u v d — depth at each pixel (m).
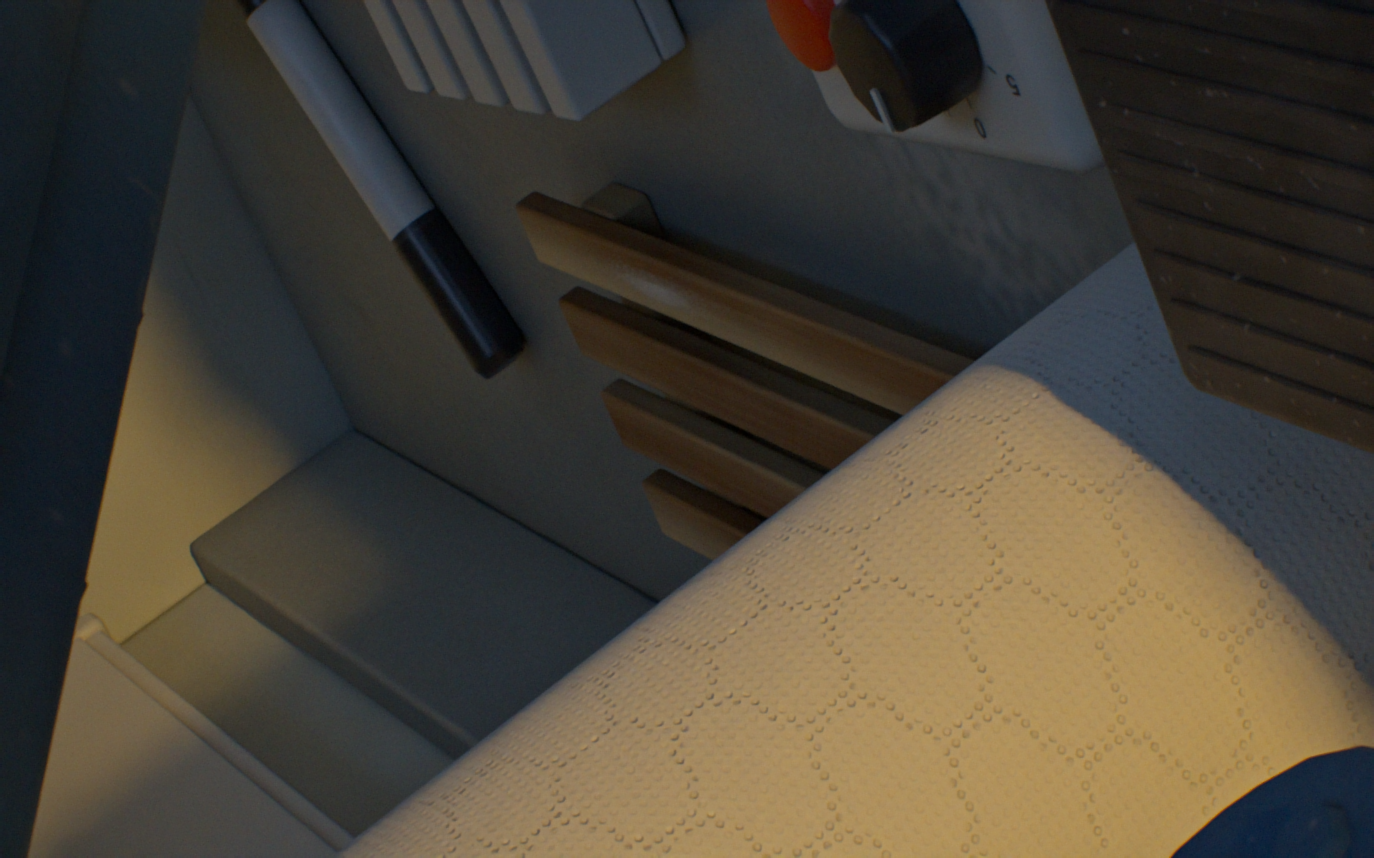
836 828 0.516
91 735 1.164
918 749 0.522
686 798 0.519
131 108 0.077
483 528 1.189
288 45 1.068
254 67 1.158
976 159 0.744
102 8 0.078
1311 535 0.541
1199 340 0.498
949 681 0.527
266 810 1.074
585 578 1.130
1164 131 0.472
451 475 1.225
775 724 0.525
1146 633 0.532
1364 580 0.542
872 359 0.795
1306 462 0.545
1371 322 0.454
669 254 0.879
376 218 1.071
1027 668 0.528
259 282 1.278
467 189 1.040
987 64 0.616
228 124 1.222
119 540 1.271
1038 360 0.568
